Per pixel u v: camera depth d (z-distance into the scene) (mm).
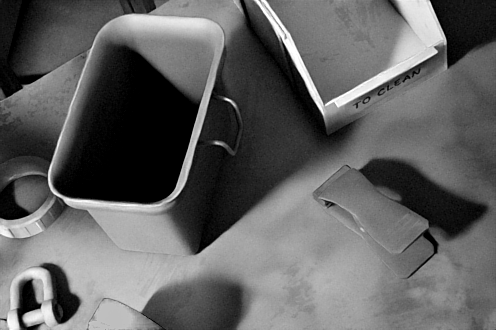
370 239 1144
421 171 1184
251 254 1174
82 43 2501
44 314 1159
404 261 1127
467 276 1114
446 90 1228
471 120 1203
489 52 1242
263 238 1181
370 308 1117
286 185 1208
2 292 1212
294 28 1308
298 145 1231
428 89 1233
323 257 1156
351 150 1214
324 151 1220
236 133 1255
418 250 1130
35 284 1209
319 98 1178
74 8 2558
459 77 1233
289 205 1195
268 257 1168
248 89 1282
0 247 1242
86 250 1217
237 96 1281
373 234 1108
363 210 1120
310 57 1283
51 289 1184
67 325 1176
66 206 1252
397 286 1123
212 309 1151
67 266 1212
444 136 1199
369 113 1233
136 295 1177
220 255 1181
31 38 2538
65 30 2530
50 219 1237
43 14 2568
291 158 1224
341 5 1311
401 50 1262
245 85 1286
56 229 1239
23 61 2509
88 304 1183
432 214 1156
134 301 1174
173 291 1171
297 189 1203
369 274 1136
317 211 1184
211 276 1171
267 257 1169
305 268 1154
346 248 1156
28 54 2516
